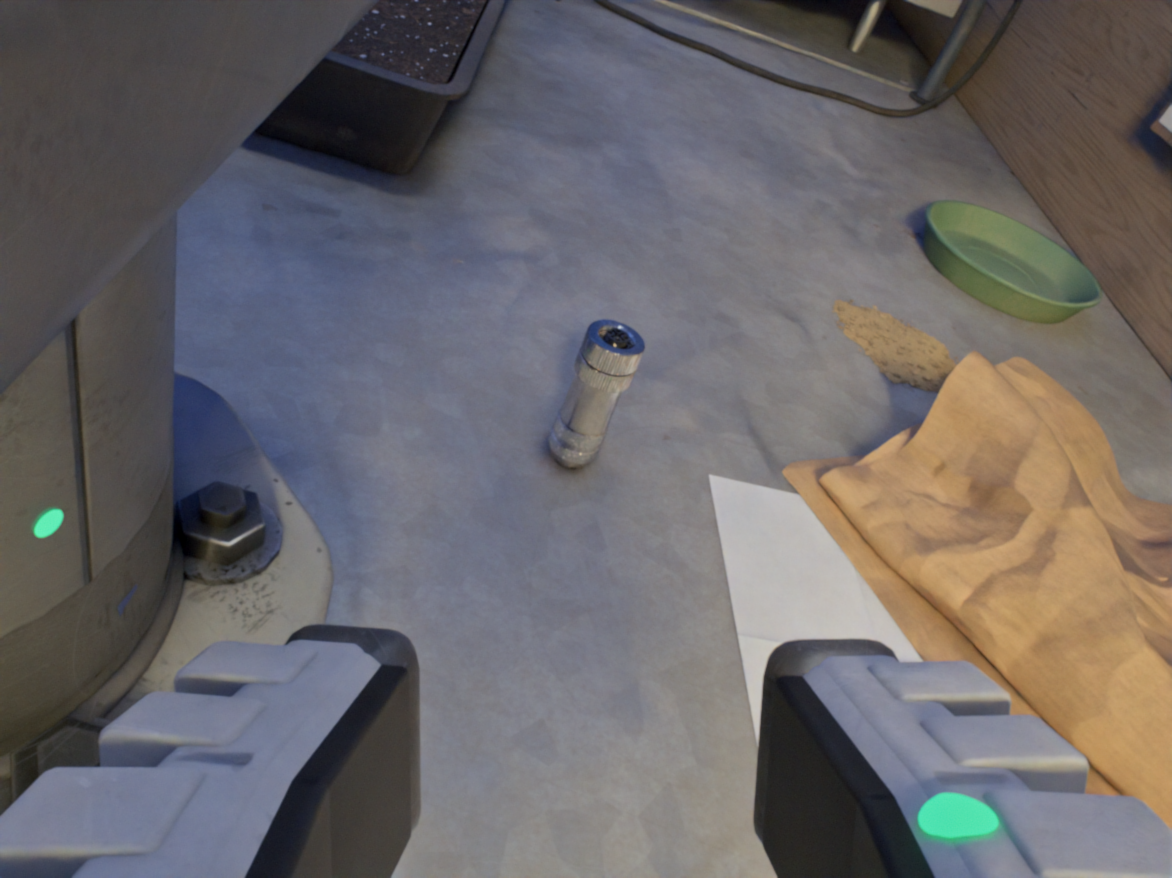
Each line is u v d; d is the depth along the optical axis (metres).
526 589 0.275
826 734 0.076
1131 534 0.402
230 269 0.347
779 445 0.372
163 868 0.055
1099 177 0.665
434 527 0.282
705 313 0.435
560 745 0.239
